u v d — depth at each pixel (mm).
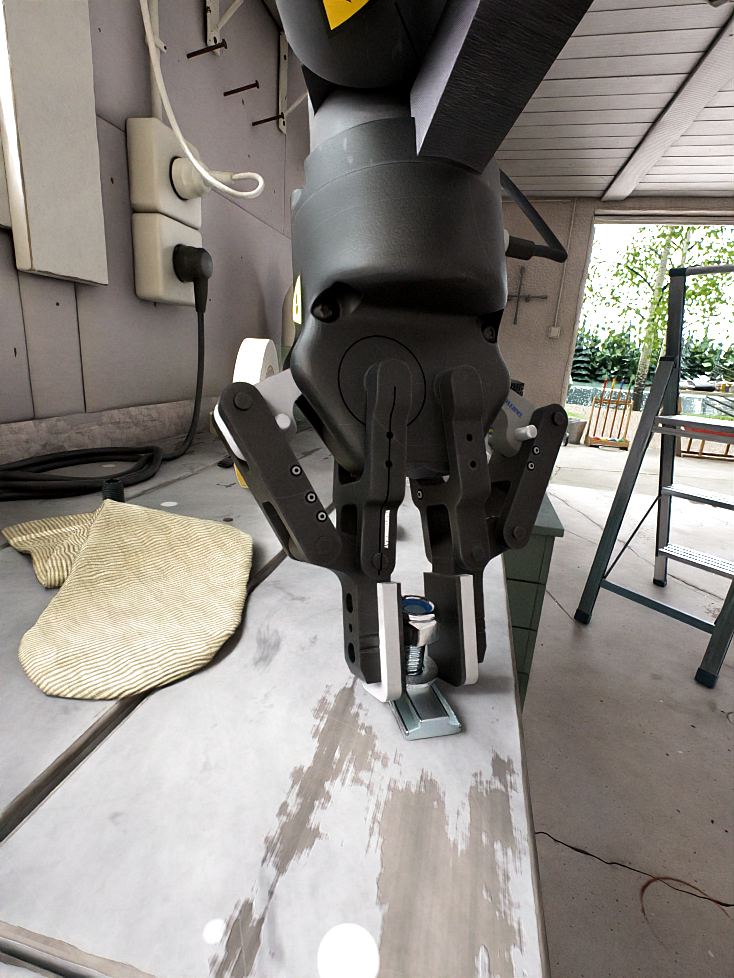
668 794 1056
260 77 723
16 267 393
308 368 149
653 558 2402
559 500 3334
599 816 993
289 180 865
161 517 266
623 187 2780
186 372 633
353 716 159
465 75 122
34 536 273
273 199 814
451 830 123
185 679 171
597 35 1571
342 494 168
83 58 404
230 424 138
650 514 3149
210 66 603
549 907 820
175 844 115
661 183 2751
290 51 806
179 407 631
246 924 100
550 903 826
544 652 1550
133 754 139
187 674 174
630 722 1266
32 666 166
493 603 240
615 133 2211
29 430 420
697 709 1333
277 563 278
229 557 255
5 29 342
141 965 92
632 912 821
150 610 206
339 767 139
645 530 2822
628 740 1203
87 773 132
